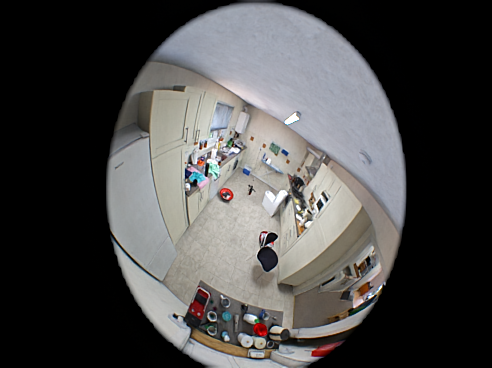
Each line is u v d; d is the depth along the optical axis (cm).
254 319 51.5
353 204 84.6
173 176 92.5
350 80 12.6
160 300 30.4
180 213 130.3
